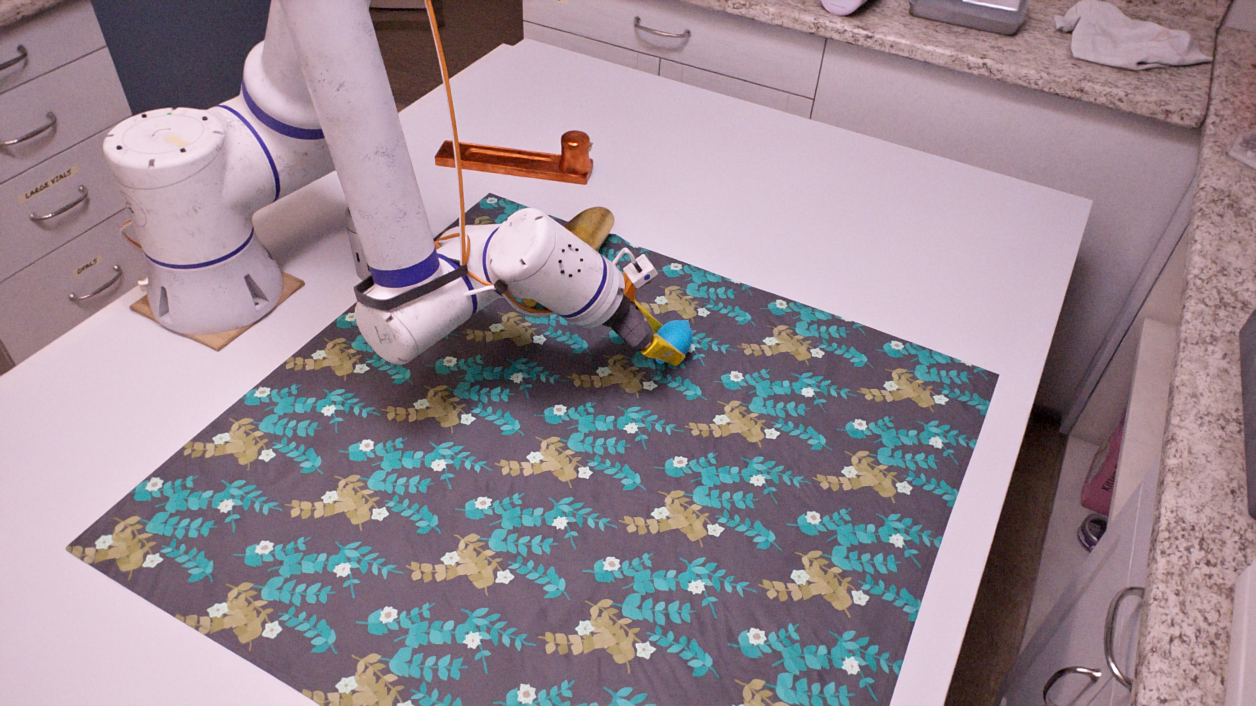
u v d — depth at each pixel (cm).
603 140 185.1
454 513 117.1
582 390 133.8
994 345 144.5
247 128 130.8
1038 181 188.7
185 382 132.1
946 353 142.7
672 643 105.1
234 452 123.0
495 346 139.9
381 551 112.6
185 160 121.6
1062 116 178.6
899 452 127.4
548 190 171.3
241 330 139.5
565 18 219.0
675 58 211.5
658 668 102.8
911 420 131.9
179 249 129.5
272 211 163.2
